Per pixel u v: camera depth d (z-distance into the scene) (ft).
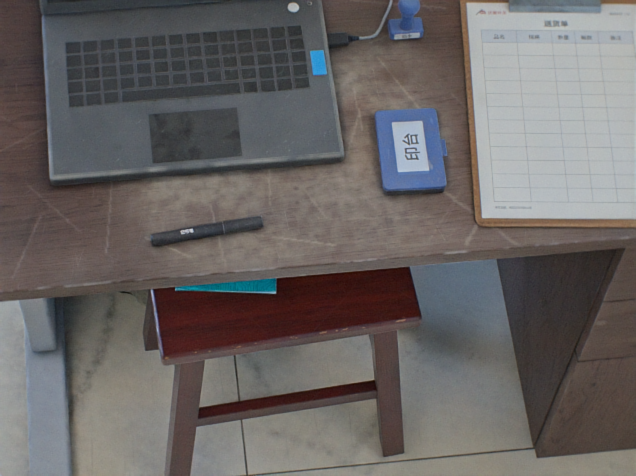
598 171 6.149
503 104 6.282
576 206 6.074
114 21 6.353
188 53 6.286
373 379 8.428
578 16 6.492
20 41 6.376
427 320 8.598
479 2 6.515
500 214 6.048
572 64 6.380
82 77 6.225
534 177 6.129
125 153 6.068
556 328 7.453
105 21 6.352
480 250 5.992
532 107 6.279
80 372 8.400
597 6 6.495
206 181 6.097
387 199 6.081
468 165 6.162
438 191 6.083
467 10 6.491
